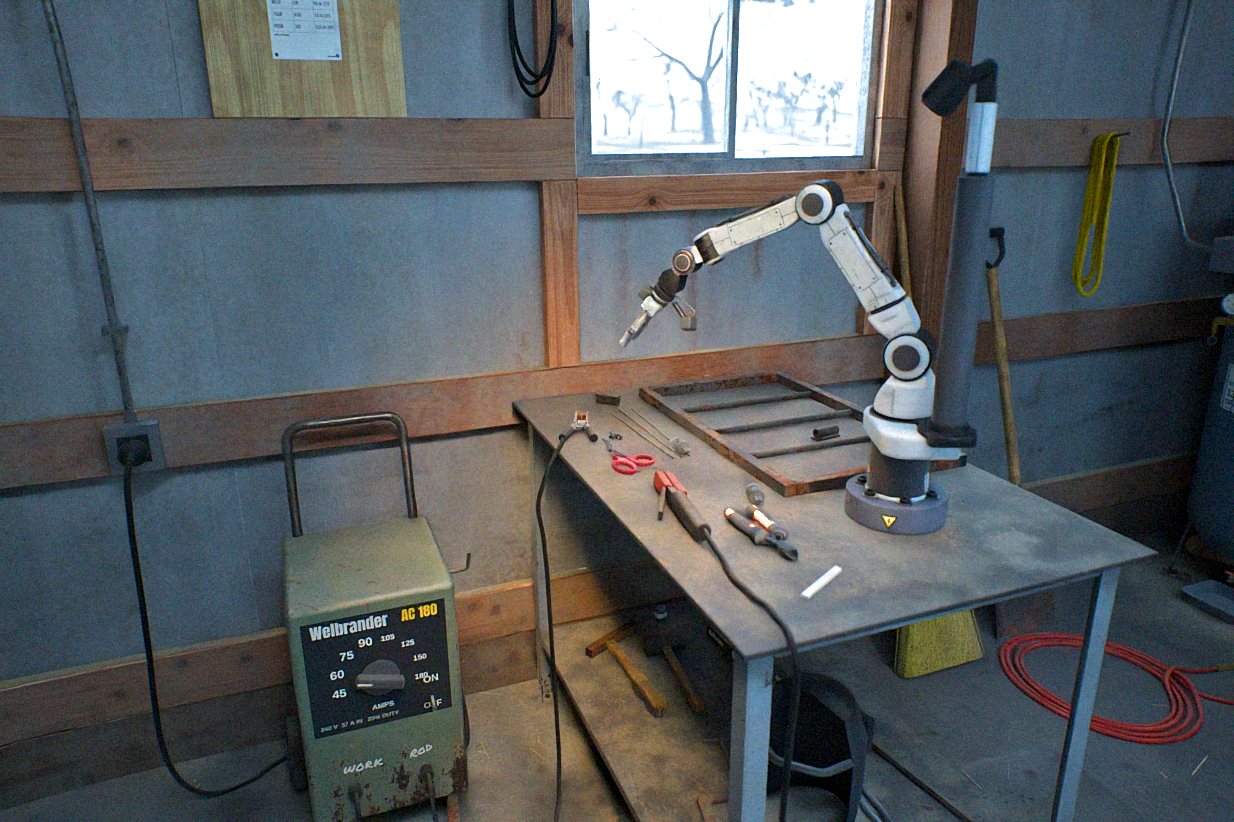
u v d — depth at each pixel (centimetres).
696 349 240.1
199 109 180.1
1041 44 254.6
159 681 206.4
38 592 194.6
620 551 249.5
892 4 228.4
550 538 239.6
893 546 138.7
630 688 209.2
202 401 195.4
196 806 200.0
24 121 166.8
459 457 222.9
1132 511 324.8
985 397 285.7
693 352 237.1
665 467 172.1
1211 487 273.8
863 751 157.8
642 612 242.2
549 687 239.7
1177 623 271.6
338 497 214.1
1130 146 273.4
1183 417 326.8
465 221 206.8
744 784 121.7
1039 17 251.7
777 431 192.8
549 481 234.6
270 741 221.4
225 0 173.2
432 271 207.2
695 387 222.0
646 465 172.3
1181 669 244.5
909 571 130.8
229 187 186.3
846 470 163.1
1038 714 229.6
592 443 186.0
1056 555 135.3
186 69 177.3
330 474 211.8
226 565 208.6
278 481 207.6
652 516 149.9
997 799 200.3
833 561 133.9
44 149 169.0
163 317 188.6
